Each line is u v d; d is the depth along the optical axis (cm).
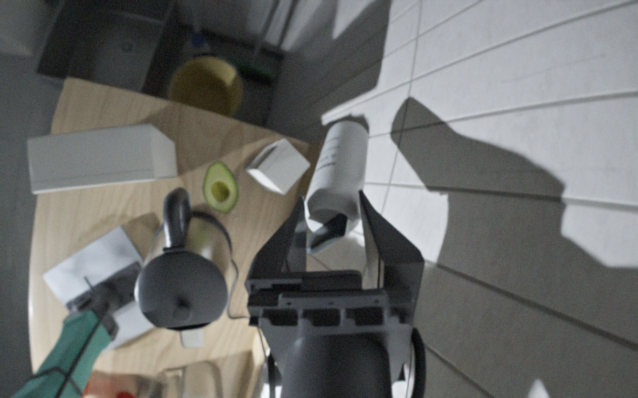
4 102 103.8
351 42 48.1
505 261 13.8
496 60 16.5
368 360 10.1
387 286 12.2
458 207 18.8
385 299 10.2
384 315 10.6
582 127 9.7
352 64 45.5
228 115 130.7
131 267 46.4
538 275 11.3
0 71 100.4
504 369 11.3
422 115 25.2
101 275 46.1
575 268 9.2
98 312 33.7
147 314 29.7
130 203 47.3
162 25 94.6
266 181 40.9
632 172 6.6
